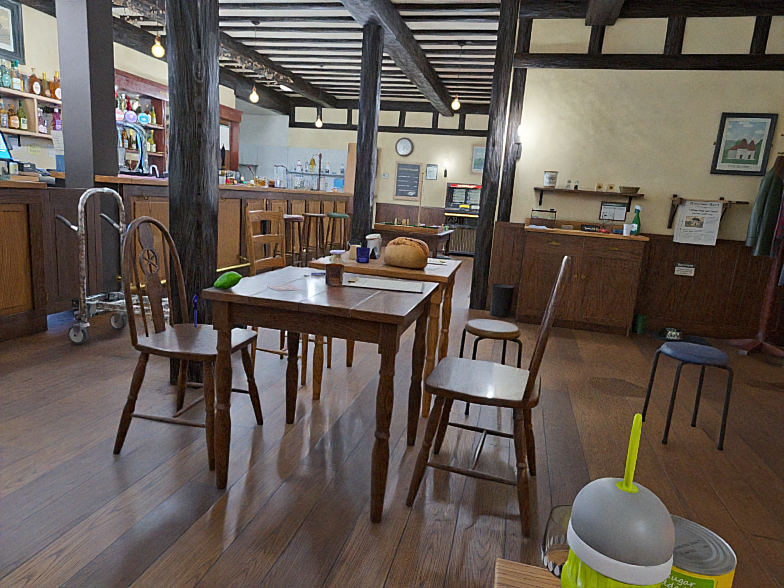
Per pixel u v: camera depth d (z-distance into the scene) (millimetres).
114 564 1522
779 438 2775
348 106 10969
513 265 5293
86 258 3964
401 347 3876
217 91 2674
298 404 2718
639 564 348
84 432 2269
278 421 2505
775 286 4426
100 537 1629
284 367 3257
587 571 369
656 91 4745
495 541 1746
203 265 2729
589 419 2817
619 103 4830
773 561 1770
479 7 5206
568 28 4829
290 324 1752
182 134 2594
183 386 2461
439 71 8060
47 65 5691
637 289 5056
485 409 2840
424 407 2654
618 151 4897
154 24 6822
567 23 4824
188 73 2534
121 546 1596
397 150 10823
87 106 3896
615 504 360
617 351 4231
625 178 4920
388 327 1652
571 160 5004
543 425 2693
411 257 2614
